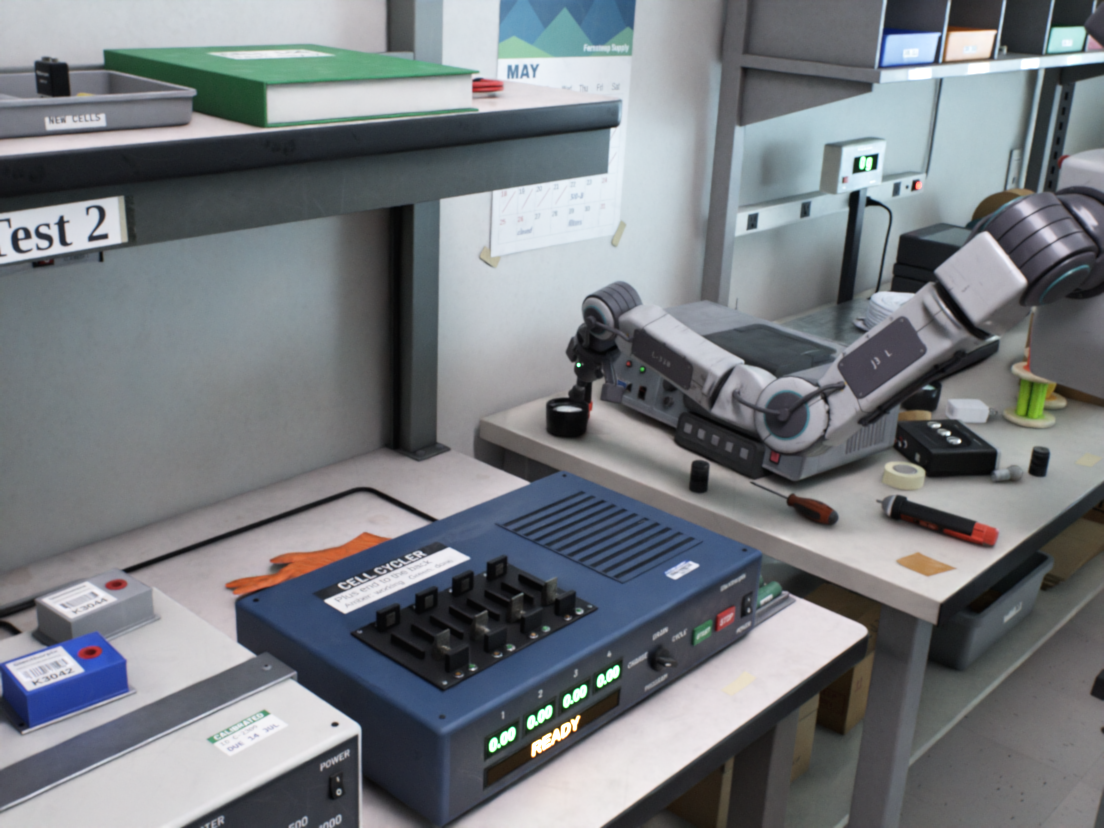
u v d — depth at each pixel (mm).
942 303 1392
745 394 1538
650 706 1211
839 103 2480
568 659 1094
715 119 2183
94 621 970
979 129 2994
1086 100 3459
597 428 1890
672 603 1198
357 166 1176
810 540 1568
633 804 1074
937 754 2678
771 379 1554
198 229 1066
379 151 1176
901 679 1533
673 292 2228
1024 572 2874
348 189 1175
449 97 1237
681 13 2035
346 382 1707
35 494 1406
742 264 2372
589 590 1210
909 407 2023
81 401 1418
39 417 1385
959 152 2946
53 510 1428
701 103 2140
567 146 1387
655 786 1097
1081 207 1371
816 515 1606
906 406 2027
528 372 1988
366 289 1690
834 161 2283
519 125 1305
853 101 2519
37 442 1391
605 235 2039
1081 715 2844
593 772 1111
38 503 1411
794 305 2560
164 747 864
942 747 2703
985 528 1568
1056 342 1472
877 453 1852
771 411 1488
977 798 2545
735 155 2152
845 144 2286
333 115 1144
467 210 1792
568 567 1252
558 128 1351
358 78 1147
